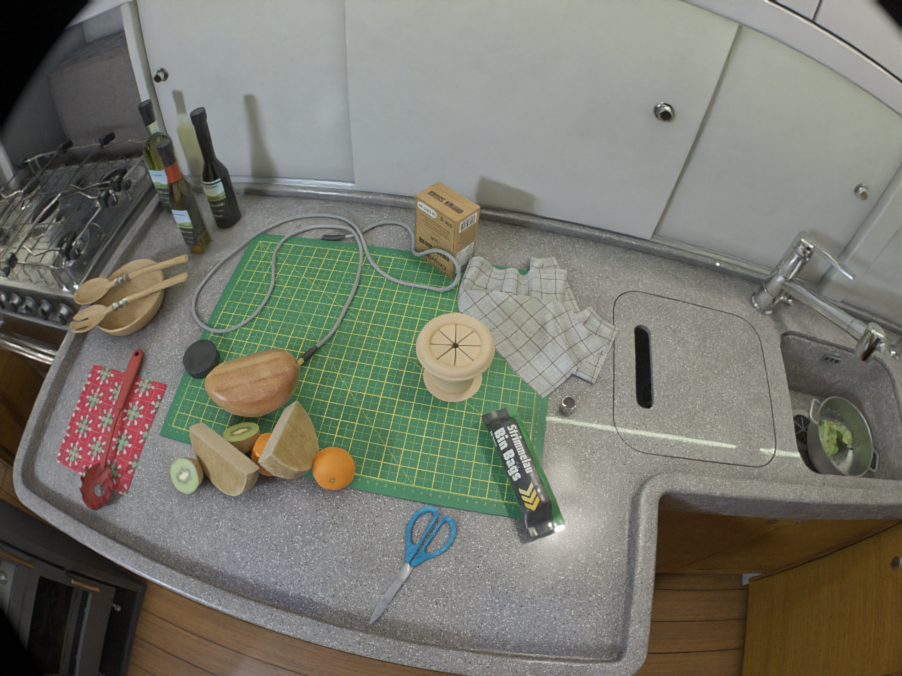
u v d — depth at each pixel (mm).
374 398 739
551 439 735
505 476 696
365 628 566
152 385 704
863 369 952
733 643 1373
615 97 697
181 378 719
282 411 711
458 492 677
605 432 749
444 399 747
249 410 654
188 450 659
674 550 1073
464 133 809
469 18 611
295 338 779
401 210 959
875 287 894
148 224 884
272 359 662
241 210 932
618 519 678
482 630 581
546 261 920
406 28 634
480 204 950
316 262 867
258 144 881
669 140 746
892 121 554
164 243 871
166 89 738
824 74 547
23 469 554
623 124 740
